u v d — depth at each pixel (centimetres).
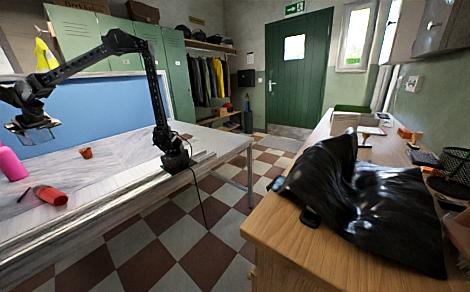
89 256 95.1
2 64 336.9
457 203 25.1
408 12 62.7
